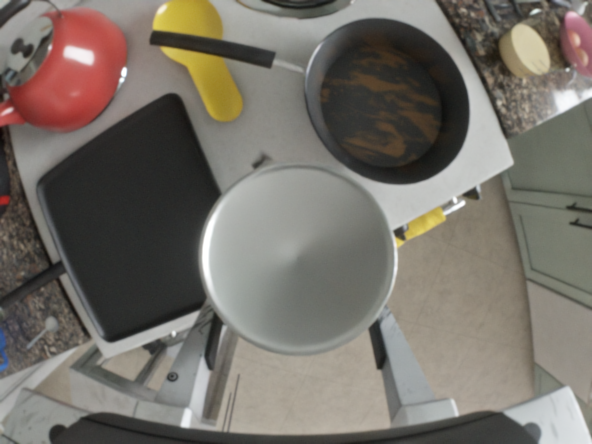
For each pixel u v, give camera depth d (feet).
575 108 2.094
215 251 0.301
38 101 0.942
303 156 1.386
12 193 1.318
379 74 1.289
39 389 4.721
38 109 0.979
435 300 4.661
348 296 0.305
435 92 1.307
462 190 1.432
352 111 1.310
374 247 0.313
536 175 3.270
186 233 1.358
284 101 1.348
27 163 1.323
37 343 1.448
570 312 3.230
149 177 1.317
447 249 4.552
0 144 1.232
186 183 1.328
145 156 1.303
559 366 3.697
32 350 1.455
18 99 0.894
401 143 1.336
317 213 0.326
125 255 1.361
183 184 1.328
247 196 0.317
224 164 1.378
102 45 1.035
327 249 0.321
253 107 1.347
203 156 1.281
